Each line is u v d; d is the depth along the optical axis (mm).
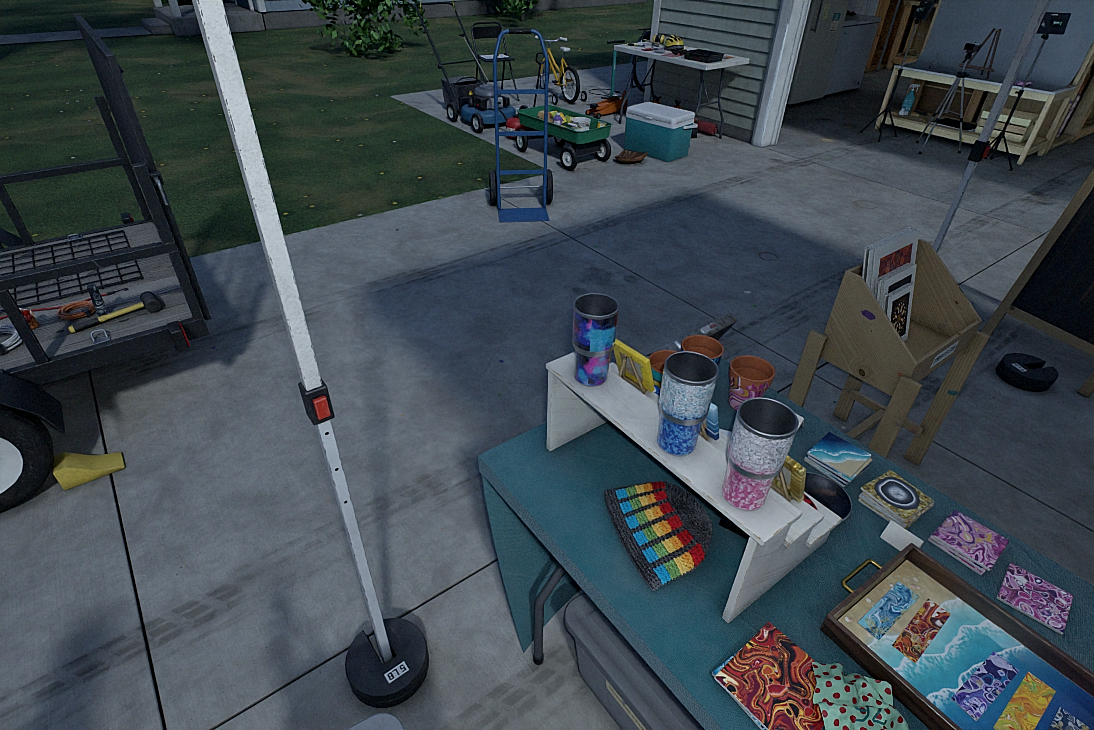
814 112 6938
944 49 6026
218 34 756
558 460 1375
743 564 969
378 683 1613
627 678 1420
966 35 5848
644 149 5536
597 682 1591
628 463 1370
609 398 1181
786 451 880
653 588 1102
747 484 923
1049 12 4798
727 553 1178
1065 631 1057
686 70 6233
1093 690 955
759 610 1081
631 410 1153
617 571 1142
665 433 1040
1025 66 5556
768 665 985
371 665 1652
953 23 5898
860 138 6111
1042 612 1077
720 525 1231
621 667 1441
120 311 2392
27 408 1997
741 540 1203
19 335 2065
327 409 1111
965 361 2120
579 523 1232
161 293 2571
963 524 1214
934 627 1047
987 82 5471
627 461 1375
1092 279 2738
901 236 1974
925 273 2116
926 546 1198
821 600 1099
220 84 784
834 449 1371
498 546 1554
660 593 1106
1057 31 4828
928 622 1055
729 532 1219
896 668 990
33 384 2129
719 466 1037
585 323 1116
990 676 980
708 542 1159
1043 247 2891
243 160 842
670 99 6532
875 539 1210
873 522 1244
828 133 6242
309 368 1068
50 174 2829
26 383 2106
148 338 2320
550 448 1392
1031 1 5382
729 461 929
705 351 1605
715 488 997
